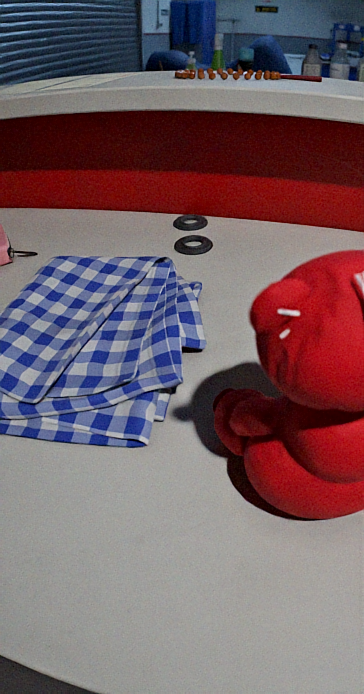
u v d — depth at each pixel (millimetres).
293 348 159
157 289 382
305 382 158
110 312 347
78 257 401
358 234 531
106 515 225
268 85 405
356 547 217
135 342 321
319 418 188
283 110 396
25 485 234
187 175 524
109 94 402
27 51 2597
